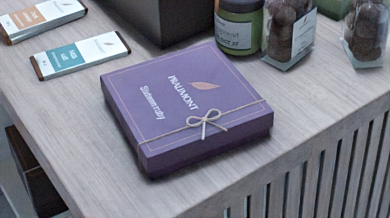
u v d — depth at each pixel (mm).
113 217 634
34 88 815
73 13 941
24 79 832
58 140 732
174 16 866
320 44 884
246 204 784
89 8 982
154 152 658
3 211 1622
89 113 772
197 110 713
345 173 894
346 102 777
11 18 929
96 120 760
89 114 770
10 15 937
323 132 739
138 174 684
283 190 824
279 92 797
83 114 770
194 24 898
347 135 847
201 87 748
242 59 859
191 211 647
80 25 941
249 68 841
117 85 755
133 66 786
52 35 920
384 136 919
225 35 847
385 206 1041
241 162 695
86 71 844
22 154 1426
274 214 822
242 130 699
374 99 782
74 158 706
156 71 777
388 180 999
